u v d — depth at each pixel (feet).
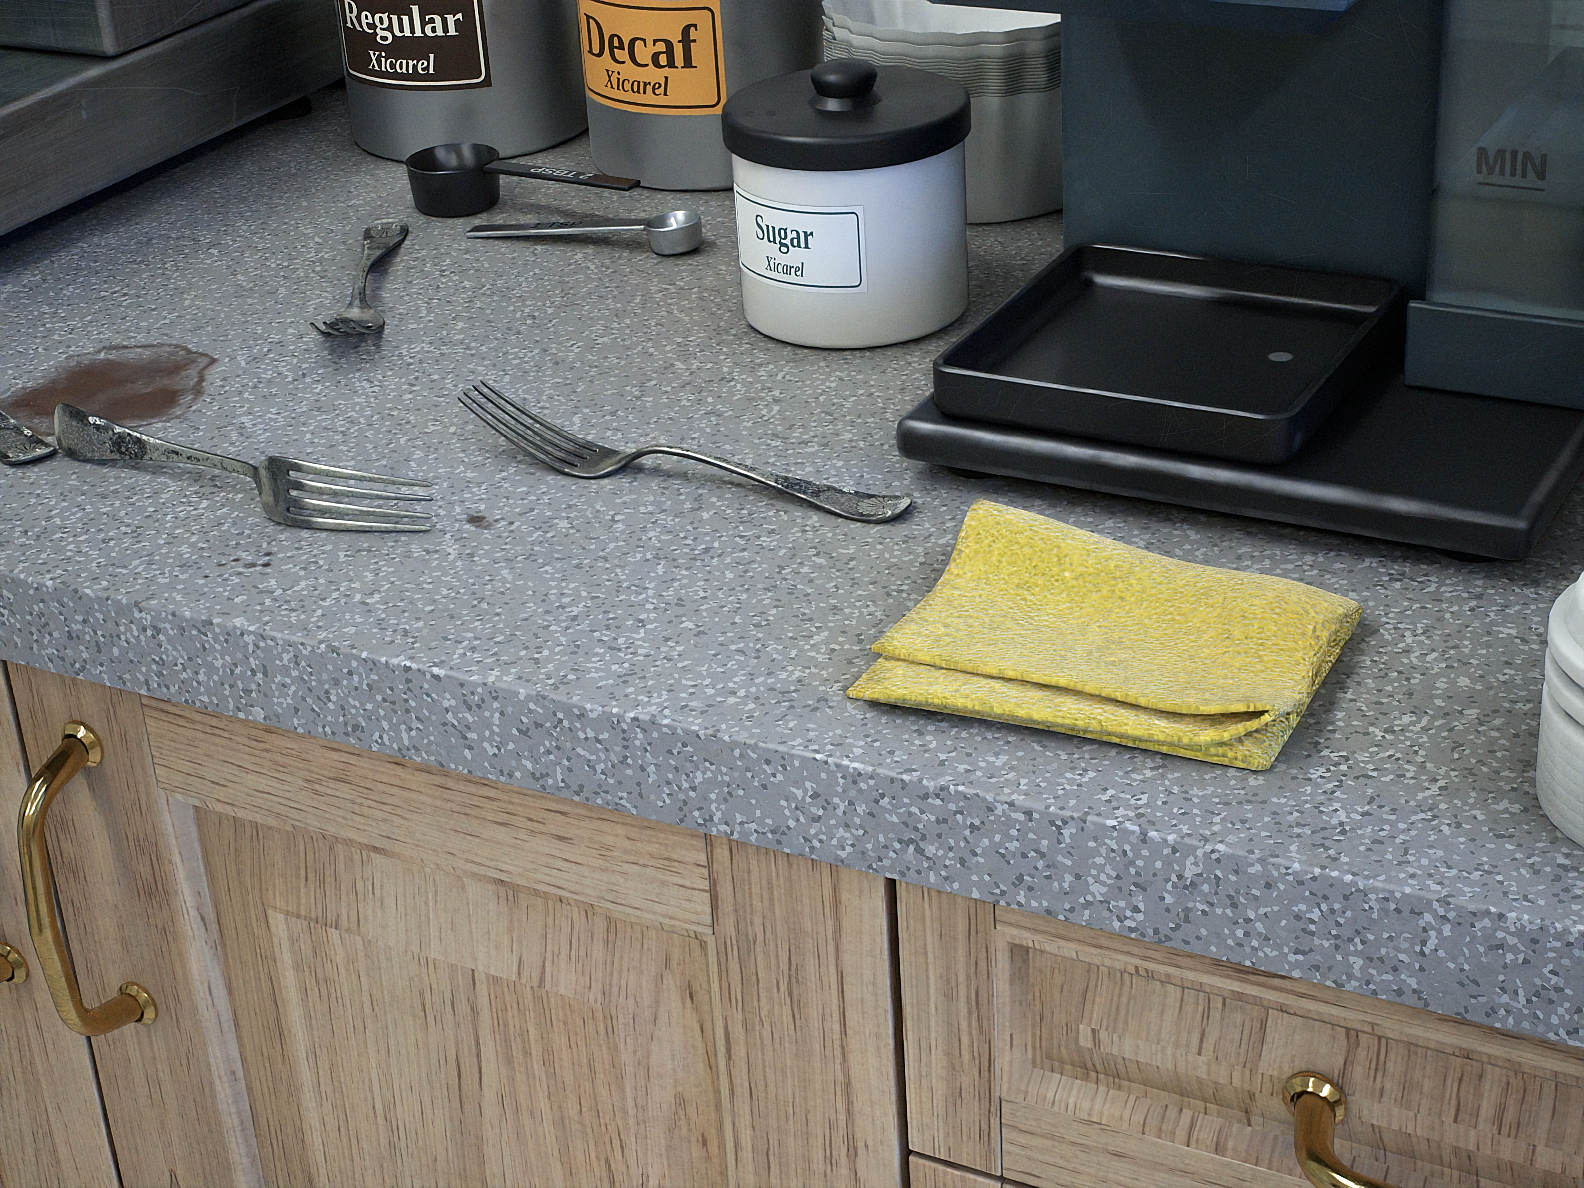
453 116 4.489
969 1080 2.994
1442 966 2.460
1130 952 2.802
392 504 3.323
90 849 3.590
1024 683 2.762
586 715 2.849
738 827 2.813
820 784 2.731
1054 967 2.895
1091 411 3.136
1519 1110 2.670
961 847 2.677
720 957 3.100
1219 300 3.494
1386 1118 2.740
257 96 4.661
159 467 3.467
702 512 3.249
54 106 4.231
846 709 2.798
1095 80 3.487
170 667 3.143
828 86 3.631
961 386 3.208
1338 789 2.602
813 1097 3.127
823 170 3.552
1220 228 3.493
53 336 3.917
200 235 4.285
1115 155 3.520
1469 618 2.895
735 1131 3.218
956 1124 3.034
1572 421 3.132
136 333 3.908
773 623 2.980
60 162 4.264
